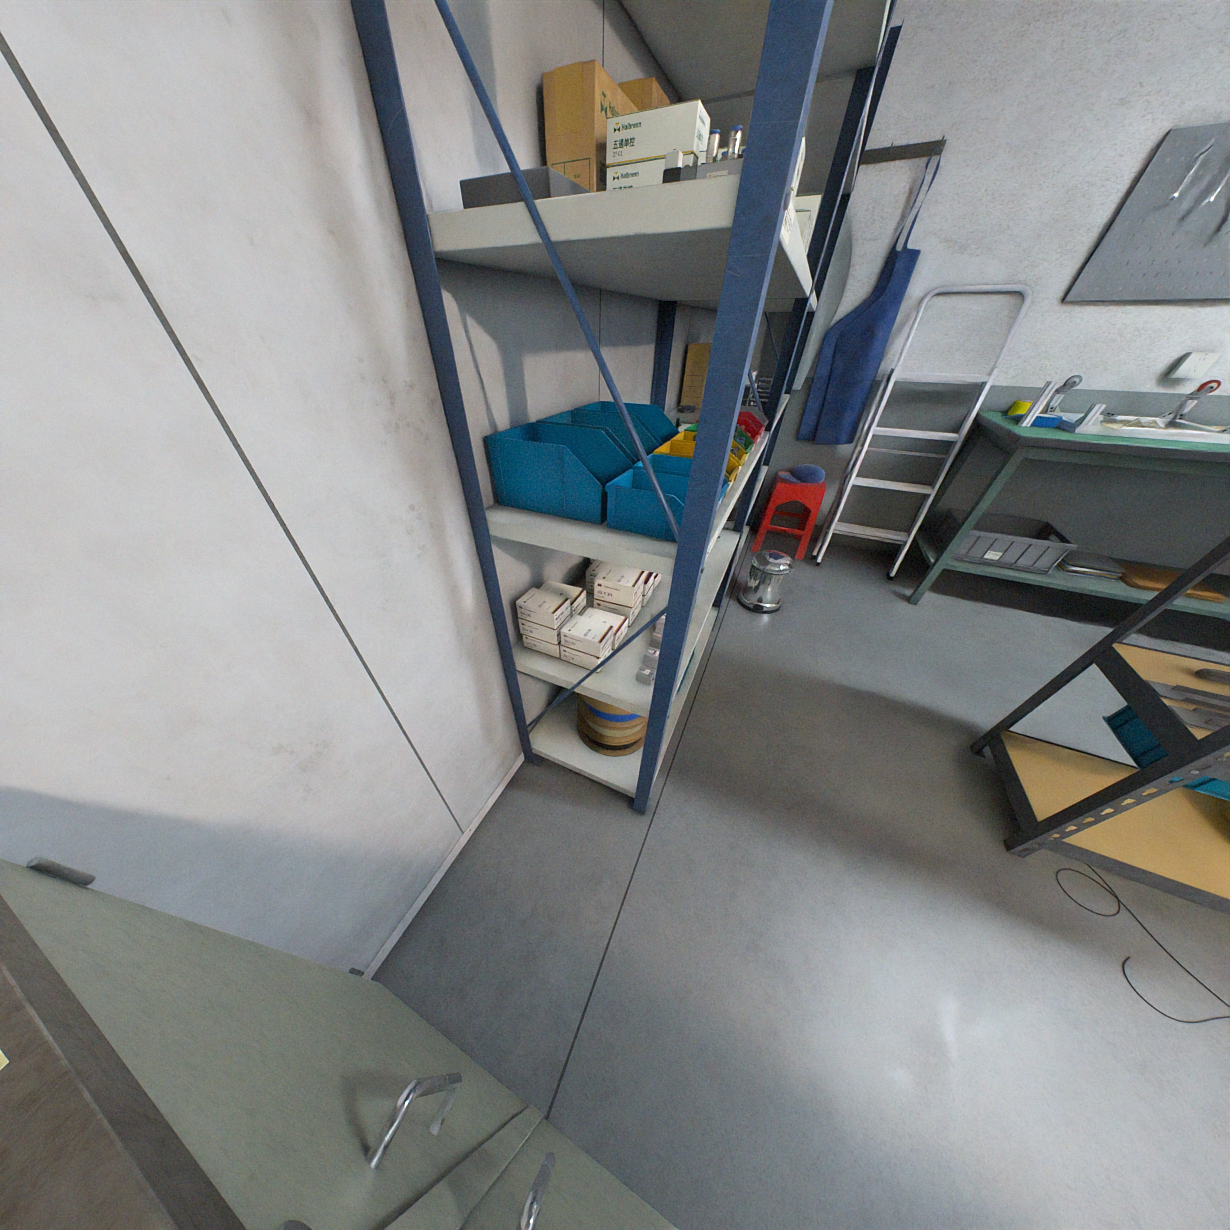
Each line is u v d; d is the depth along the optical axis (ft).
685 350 5.162
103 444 0.999
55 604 1.004
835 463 7.549
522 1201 1.055
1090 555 6.125
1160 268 4.801
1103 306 5.178
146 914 1.144
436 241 1.483
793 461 7.840
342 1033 1.305
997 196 5.027
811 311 5.972
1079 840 3.185
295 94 1.129
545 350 2.509
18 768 1.028
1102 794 2.854
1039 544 5.832
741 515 4.958
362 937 2.570
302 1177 0.628
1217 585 5.815
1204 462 4.371
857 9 2.212
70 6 0.796
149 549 1.131
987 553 6.202
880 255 5.745
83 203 0.874
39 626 0.991
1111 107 4.375
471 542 2.403
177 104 0.949
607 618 3.254
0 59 0.750
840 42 2.466
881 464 7.244
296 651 1.611
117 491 1.043
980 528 6.804
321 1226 0.568
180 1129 0.561
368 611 1.871
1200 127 4.203
